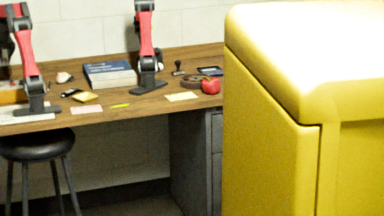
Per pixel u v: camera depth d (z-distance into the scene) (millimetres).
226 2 3850
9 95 3265
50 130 3341
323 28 2247
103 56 3697
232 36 2479
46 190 3865
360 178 1978
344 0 2616
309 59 1946
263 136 2199
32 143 3204
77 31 3643
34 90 3116
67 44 3648
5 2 3486
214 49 3882
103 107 3211
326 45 2070
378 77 1870
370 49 2033
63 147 3200
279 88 2015
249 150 2366
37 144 3190
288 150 1976
